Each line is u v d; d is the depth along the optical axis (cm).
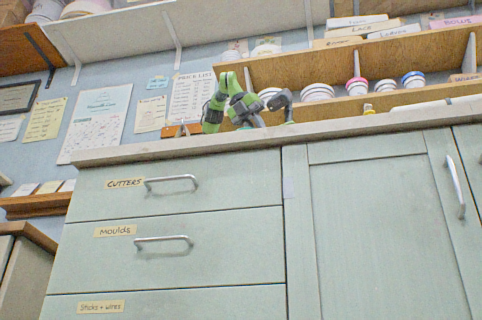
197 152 99.7
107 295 85.6
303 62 179.4
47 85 235.2
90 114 214.5
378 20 181.0
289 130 94.7
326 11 207.2
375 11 203.0
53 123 217.6
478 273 72.2
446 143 86.8
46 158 205.5
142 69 225.5
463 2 198.0
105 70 231.9
